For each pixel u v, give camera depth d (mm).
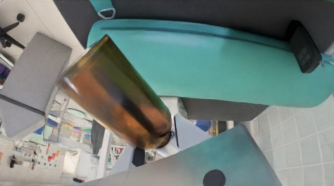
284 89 272
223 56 253
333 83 246
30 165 4076
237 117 692
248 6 222
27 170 4009
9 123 687
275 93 286
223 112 648
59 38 1052
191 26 260
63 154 6151
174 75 279
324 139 355
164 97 542
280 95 288
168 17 269
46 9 794
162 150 106
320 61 168
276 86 271
